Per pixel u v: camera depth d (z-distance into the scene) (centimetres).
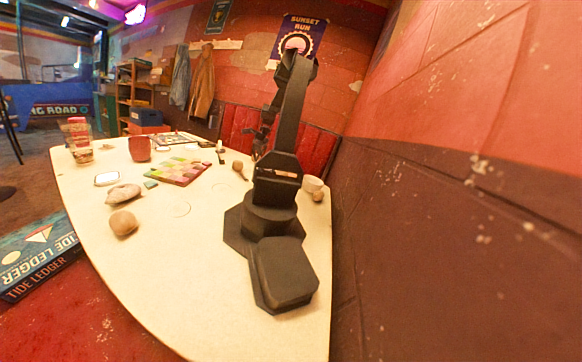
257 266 20.3
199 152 56.0
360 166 40.0
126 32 89.1
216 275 17.3
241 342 10.5
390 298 10.6
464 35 7.1
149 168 31.5
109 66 120.7
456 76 9.3
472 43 6.4
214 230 25.0
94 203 13.6
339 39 78.4
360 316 12.9
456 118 9.5
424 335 5.3
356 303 15.1
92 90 112.1
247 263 21.6
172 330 8.3
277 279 16.2
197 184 35.7
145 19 80.5
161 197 25.2
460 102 9.0
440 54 11.9
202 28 86.6
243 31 85.9
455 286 5.5
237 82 107.4
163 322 8.5
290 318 15.2
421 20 16.7
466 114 8.2
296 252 21.8
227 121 109.8
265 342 11.3
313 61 24.6
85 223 10.2
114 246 11.5
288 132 25.1
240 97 112.8
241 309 14.3
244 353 9.5
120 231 12.6
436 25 12.0
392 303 10.0
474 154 7.2
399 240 13.9
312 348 11.8
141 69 111.1
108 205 15.5
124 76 124.3
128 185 20.3
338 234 36.2
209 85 104.5
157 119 120.5
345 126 106.3
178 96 107.2
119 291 8.0
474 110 7.3
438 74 12.6
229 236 24.4
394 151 22.6
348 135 80.4
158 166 31.8
